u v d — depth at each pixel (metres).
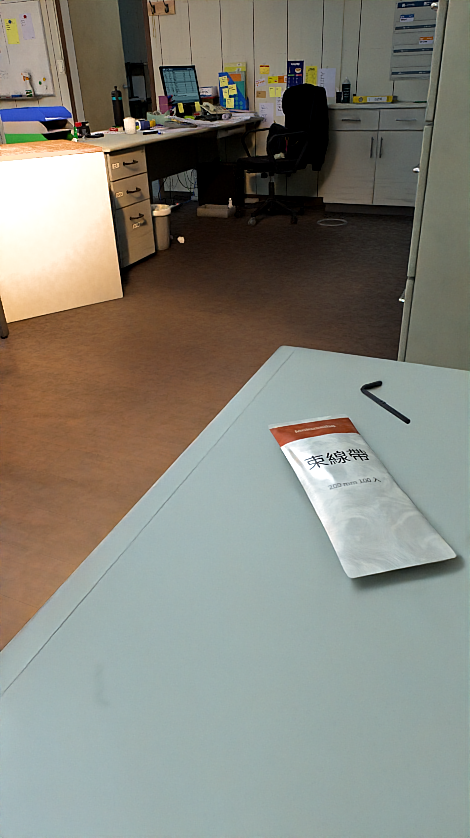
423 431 0.628
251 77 5.136
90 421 2.146
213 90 5.217
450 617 0.415
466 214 1.189
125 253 3.738
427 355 1.363
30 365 2.589
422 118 4.524
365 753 0.334
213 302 3.224
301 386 0.727
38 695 0.373
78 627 0.419
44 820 0.310
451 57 1.076
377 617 0.417
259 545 0.485
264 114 5.239
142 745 0.343
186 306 3.183
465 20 1.042
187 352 2.653
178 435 2.042
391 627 0.409
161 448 1.974
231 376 2.426
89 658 0.396
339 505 0.496
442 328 1.319
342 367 0.770
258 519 0.513
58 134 3.763
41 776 0.330
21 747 0.344
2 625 1.352
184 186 5.571
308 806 0.311
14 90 6.122
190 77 5.131
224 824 0.305
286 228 4.693
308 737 0.344
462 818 0.304
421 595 0.433
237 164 5.294
